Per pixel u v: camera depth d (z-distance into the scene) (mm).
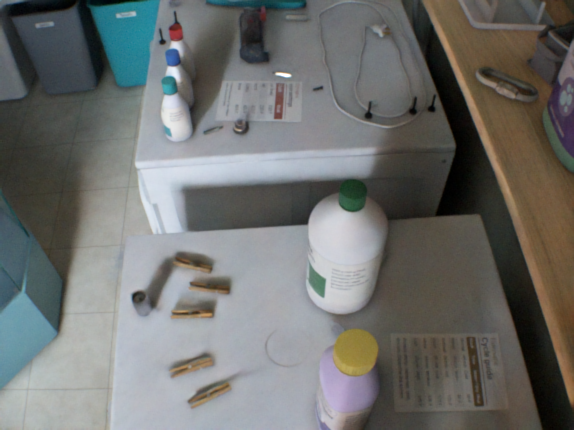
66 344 1974
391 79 1333
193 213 1329
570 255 565
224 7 1517
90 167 2476
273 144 1204
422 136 1221
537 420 852
